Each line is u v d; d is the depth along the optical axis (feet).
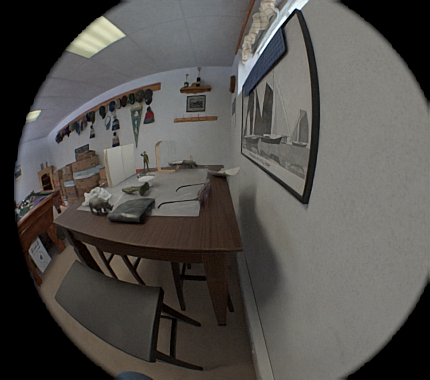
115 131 5.683
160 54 3.166
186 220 1.162
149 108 5.477
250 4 0.899
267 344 1.245
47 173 3.852
